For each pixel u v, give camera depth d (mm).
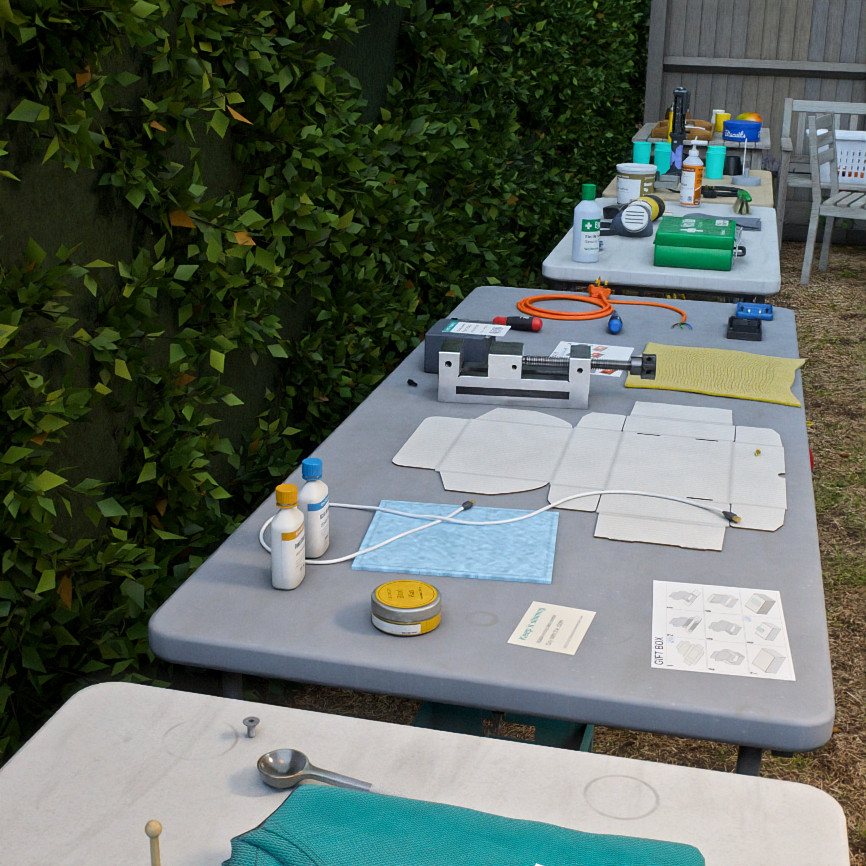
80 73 1595
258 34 2108
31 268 1524
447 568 1519
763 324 2704
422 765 1137
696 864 915
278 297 2287
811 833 1051
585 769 1135
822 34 7927
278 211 2242
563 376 2137
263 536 1608
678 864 912
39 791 1086
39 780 1101
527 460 1879
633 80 8634
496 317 2629
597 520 1669
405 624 1356
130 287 1717
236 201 2237
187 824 1048
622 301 2853
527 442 1954
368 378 2568
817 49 7965
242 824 1050
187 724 1192
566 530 1644
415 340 2831
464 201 3967
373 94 2994
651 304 2843
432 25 3140
